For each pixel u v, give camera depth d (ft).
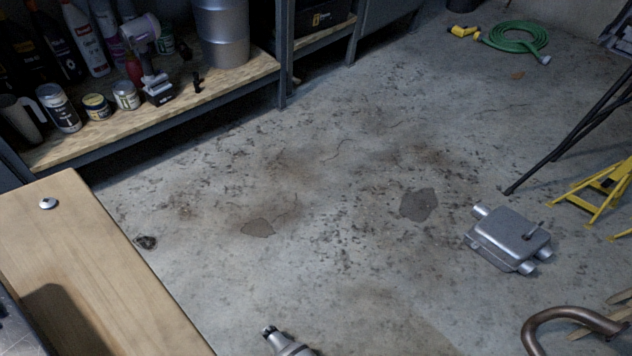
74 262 0.606
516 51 5.922
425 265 4.005
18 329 0.450
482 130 5.111
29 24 4.354
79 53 4.810
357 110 5.376
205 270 3.986
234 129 5.183
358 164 4.813
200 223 4.321
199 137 5.100
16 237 0.632
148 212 4.414
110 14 4.250
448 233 4.223
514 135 5.043
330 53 6.102
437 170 4.744
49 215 0.657
